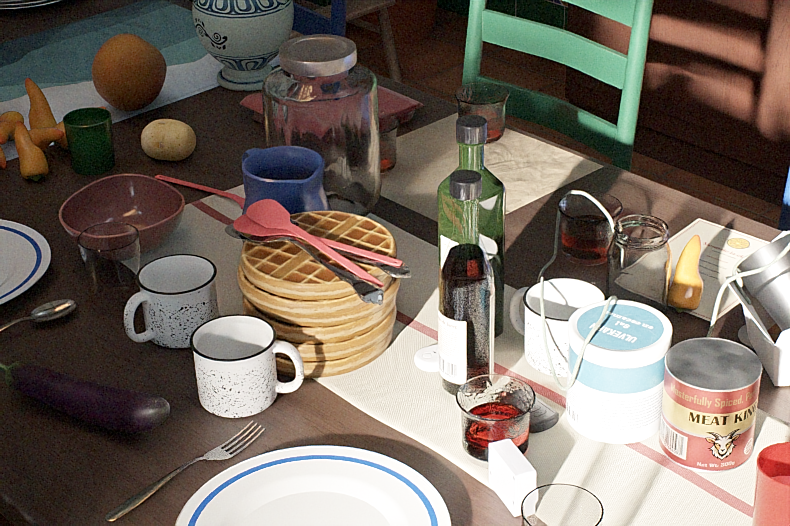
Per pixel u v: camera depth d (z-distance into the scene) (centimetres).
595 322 147.7
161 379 160.9
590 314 149.1
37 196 201.0
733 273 158.3
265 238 163.6
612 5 235.2
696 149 365.3
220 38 224.1
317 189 175.4
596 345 144.1
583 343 143.9
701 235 186.0
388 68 411.4
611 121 383.3
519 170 203.8
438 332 152.6
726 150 355.8
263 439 150.8
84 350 166.5
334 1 283.1
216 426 153.0
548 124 253.8
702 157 364.8
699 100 355.8
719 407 139.8
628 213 192.0
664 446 146.2
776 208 351.9
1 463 148.4
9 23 261.7
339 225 167.5
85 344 167.6
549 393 156.5
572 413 149.9
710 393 139.1
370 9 390.8
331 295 156.6
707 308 170.5
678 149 369.7
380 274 159.1
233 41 223.9
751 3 334.3
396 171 204.6
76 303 173.8
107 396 150.9
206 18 223.7
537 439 149.4
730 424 141.0
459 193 143.2
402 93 229.0
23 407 157.0
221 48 225.5
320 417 153.9
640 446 147.9
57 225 193.4
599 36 372.4
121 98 219.1
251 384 152.1
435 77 429.3
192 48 248.1
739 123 349.3
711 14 343.8
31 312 172.1
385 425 152.3
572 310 163.5
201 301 164.0
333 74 179.5
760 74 339.6
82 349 166.7
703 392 139.3
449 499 141.4
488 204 156.3
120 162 209.8
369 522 138.0
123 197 192.4
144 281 166.7
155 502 142.3
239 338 158.3
